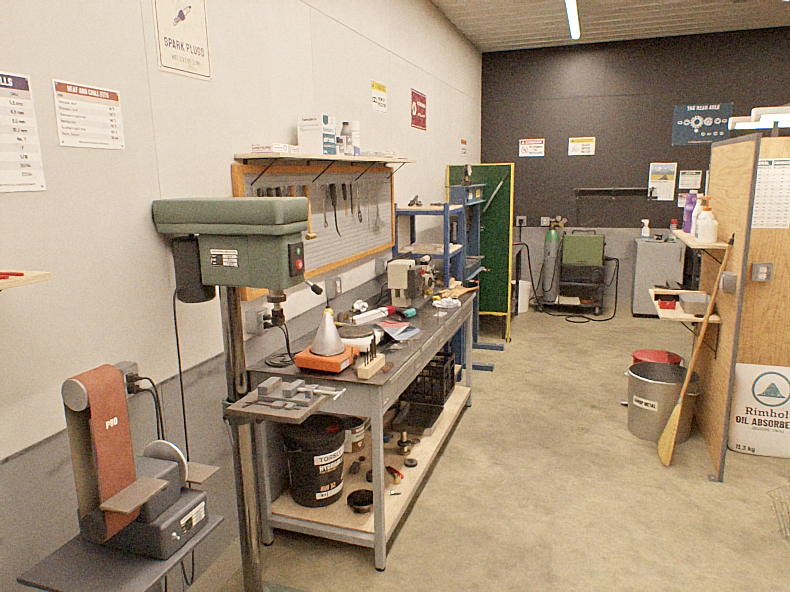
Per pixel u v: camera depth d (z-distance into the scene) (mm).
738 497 3052
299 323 2994
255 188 2499
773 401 3414
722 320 3330
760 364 3526
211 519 1632
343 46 3327
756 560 2562
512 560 2592
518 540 2731
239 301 2015
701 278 4030
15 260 1500
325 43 3110
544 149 7124
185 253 1964
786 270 3377
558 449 3613
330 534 2587
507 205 5572
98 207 1743
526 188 7292
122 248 1840
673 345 5685
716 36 6295
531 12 5371
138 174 1888
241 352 2043
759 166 3313
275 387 2037
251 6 2442
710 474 3286
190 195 2136
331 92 3210
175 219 1902
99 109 1725
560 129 7016
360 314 3316
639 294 6671
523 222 7330
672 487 3160
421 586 2440
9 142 1466
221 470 2410
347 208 3442
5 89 1449
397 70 4227
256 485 2677
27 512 1571
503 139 7261
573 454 3546
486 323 6639
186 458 2192
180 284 1996
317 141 2752
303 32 2876
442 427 3592
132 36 1834
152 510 1452
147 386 1977
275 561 2615
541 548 2670
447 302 3595
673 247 6450
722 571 2496
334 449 2719
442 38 5361
